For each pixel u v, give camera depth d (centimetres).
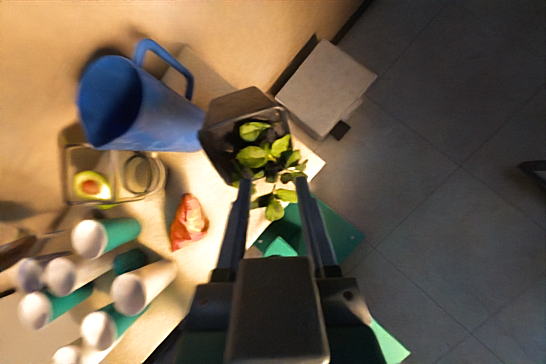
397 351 35.8
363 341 7.4
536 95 88.5
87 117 26.0
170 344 126.1
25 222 42.2
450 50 95.2
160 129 27.1
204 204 40.4
